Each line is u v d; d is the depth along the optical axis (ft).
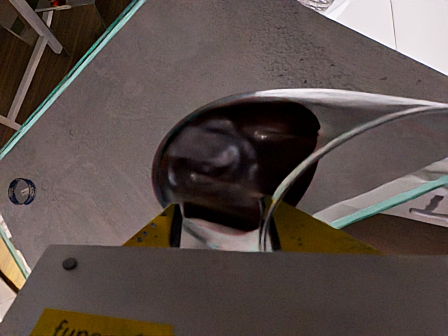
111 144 1.362
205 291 0.213
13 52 5.878
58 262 0.337
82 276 0.295
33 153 1.691
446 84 0.743
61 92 1.619
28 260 1.678
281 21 0.969
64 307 0.269
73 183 1.495
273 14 0.983
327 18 0.895
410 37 1.079
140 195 1.259
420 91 0.770
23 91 4.781
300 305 0.174
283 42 0.963
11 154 1.816
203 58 1.120
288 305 0.177
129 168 1.298
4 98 5.997
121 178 1.321
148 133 1.248
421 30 1.028
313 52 0.913
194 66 1.140
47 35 4.521
